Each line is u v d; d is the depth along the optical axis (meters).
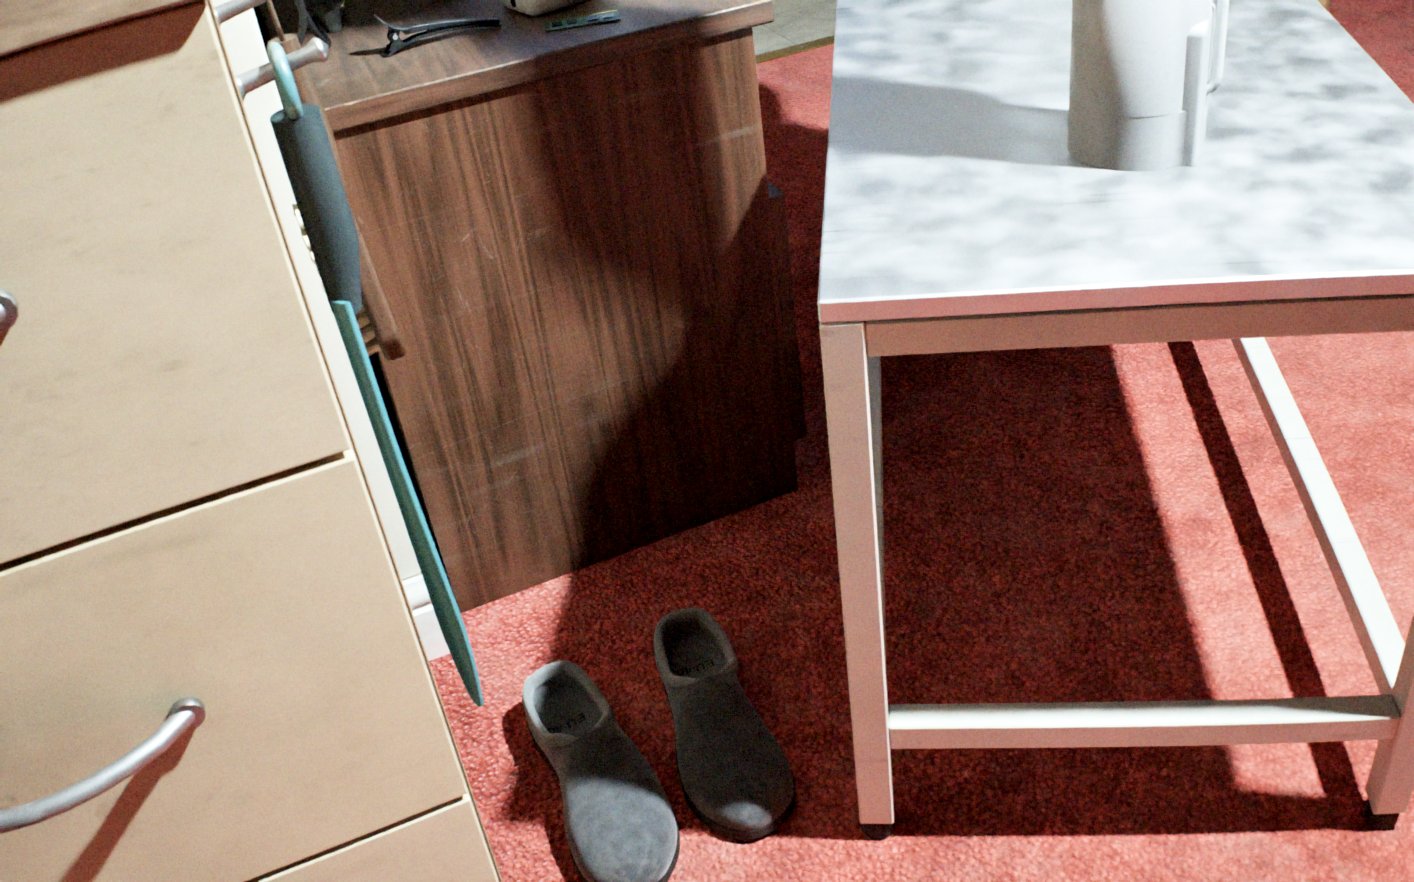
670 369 1.312
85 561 0.546
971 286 0.773
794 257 1.936
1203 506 1.364
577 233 1.196
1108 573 1.296
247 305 0.522
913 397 1.593
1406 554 1.268
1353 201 0.810
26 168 0.462
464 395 1.231
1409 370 1.523
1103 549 1.326
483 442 1.265
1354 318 0.755
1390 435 1.426
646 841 1.035
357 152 1.078
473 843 0.723
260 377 0.539
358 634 0.622
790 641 1.266
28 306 0.486
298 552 0.587
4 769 0.578
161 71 0.466
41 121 0.456
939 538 1.368
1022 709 0.989
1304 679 1.153
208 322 0.519
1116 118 0.862
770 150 2.282
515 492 1.309
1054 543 1.342
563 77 1.118
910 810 1.086
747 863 1.061
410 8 1.258
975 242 0.819
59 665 0.565
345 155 1.075
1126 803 1.067
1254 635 1.204
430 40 1.162
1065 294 0.762
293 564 0.589
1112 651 1.209
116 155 0.473
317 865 0.684
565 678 1.219
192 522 0.558
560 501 1.337
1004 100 1.008
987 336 0.785
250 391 0.540
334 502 0.582
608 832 1.042
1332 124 0.909
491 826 1.122
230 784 0.635
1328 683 1.145
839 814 1.091
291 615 0.602
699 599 1.331
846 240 0.841
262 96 0.986
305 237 0.804
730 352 1.332
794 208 2.076
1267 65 1.012
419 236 1.135
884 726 0.986
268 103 0.991
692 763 1.102
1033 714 0.984
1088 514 1.374
